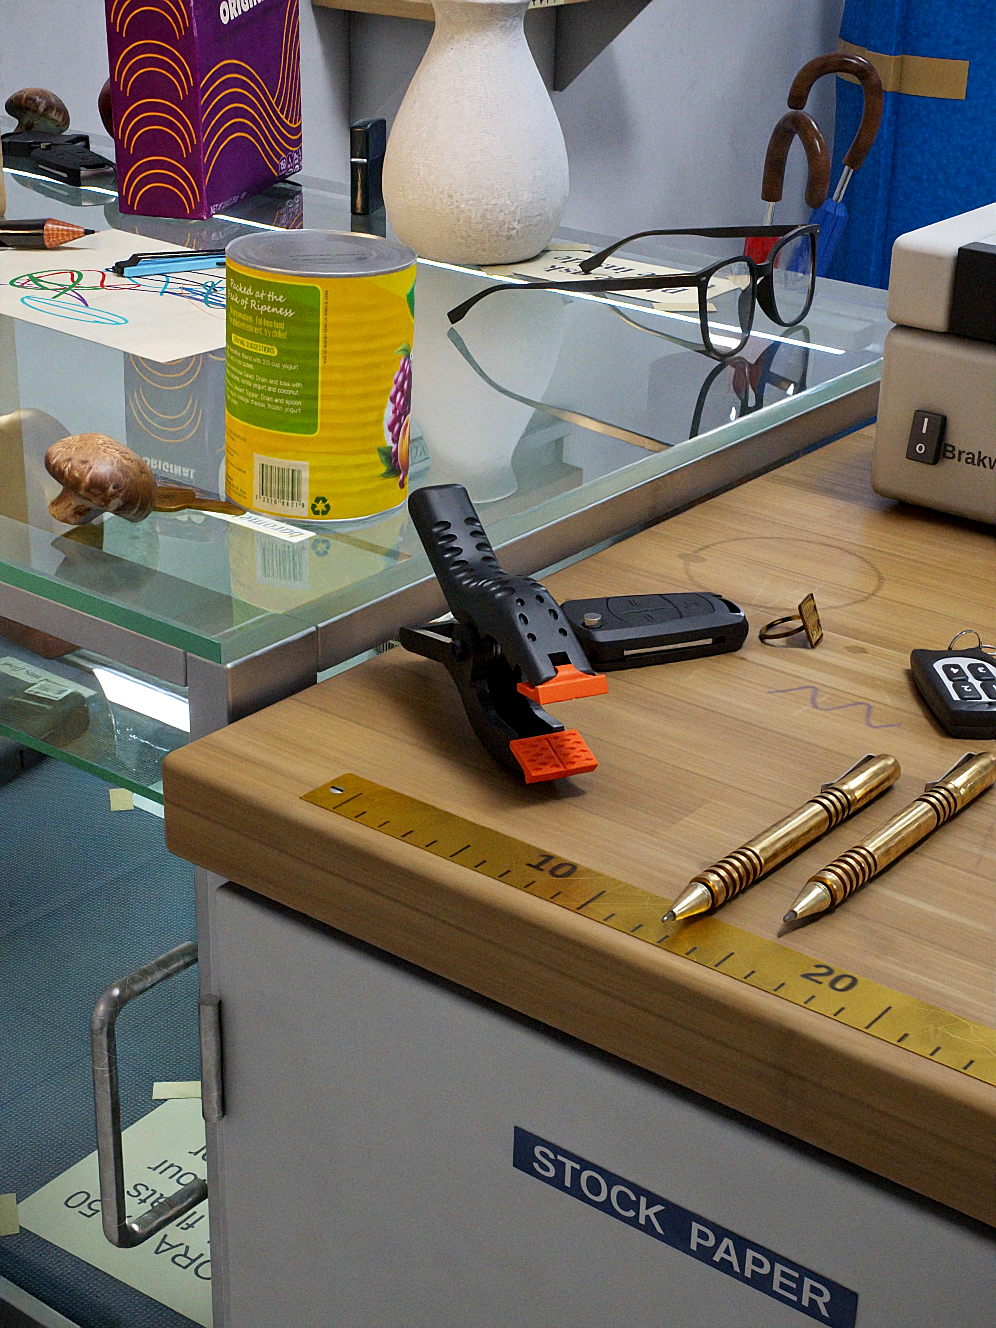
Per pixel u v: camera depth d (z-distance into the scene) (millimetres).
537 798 714
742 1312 649
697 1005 618
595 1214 676
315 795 711
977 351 925
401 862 678
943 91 2730
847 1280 619
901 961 628
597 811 707
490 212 1225
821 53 2990
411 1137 720
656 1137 648
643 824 700
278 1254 789
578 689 692
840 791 702
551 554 907
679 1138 643
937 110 2743
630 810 708
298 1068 747
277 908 733
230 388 857
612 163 2663
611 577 895
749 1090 616
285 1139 764
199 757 735
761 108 2905
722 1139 632
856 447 1060
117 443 848
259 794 713
